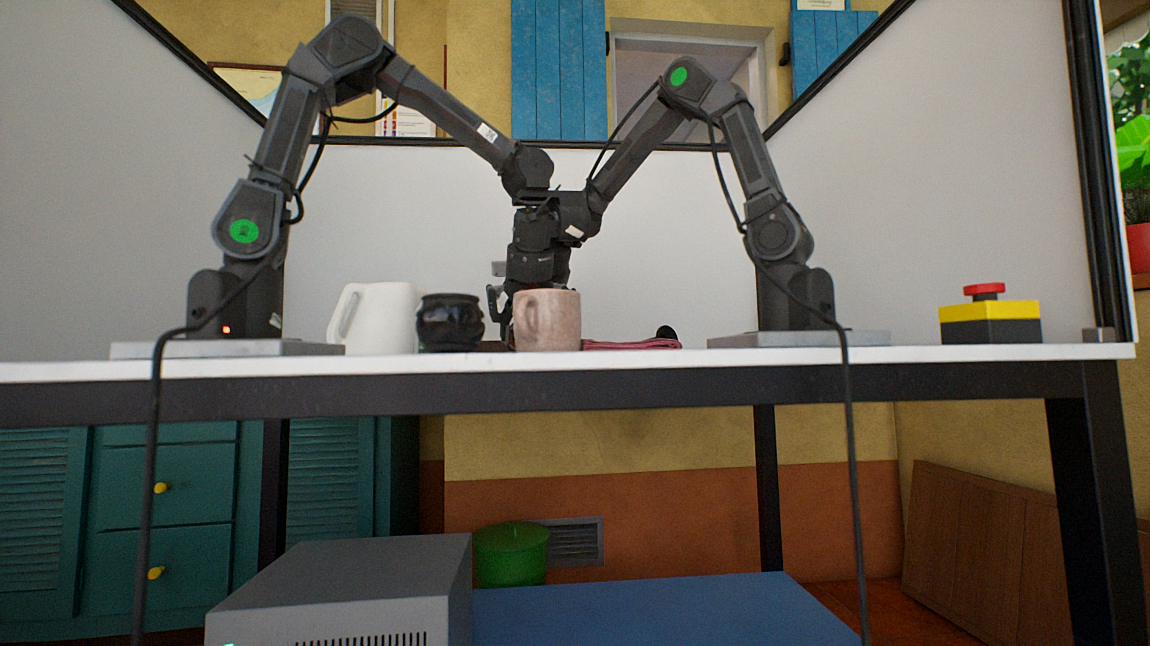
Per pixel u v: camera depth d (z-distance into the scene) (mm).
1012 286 660
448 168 1327
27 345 652
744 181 616
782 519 1675
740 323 1365
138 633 391
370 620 667
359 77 611
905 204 844
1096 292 549
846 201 1002
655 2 1793
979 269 707
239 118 1112
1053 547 1202
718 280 1370
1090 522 531
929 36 793
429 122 1992
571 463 1607
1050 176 613
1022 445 1322
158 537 1357
